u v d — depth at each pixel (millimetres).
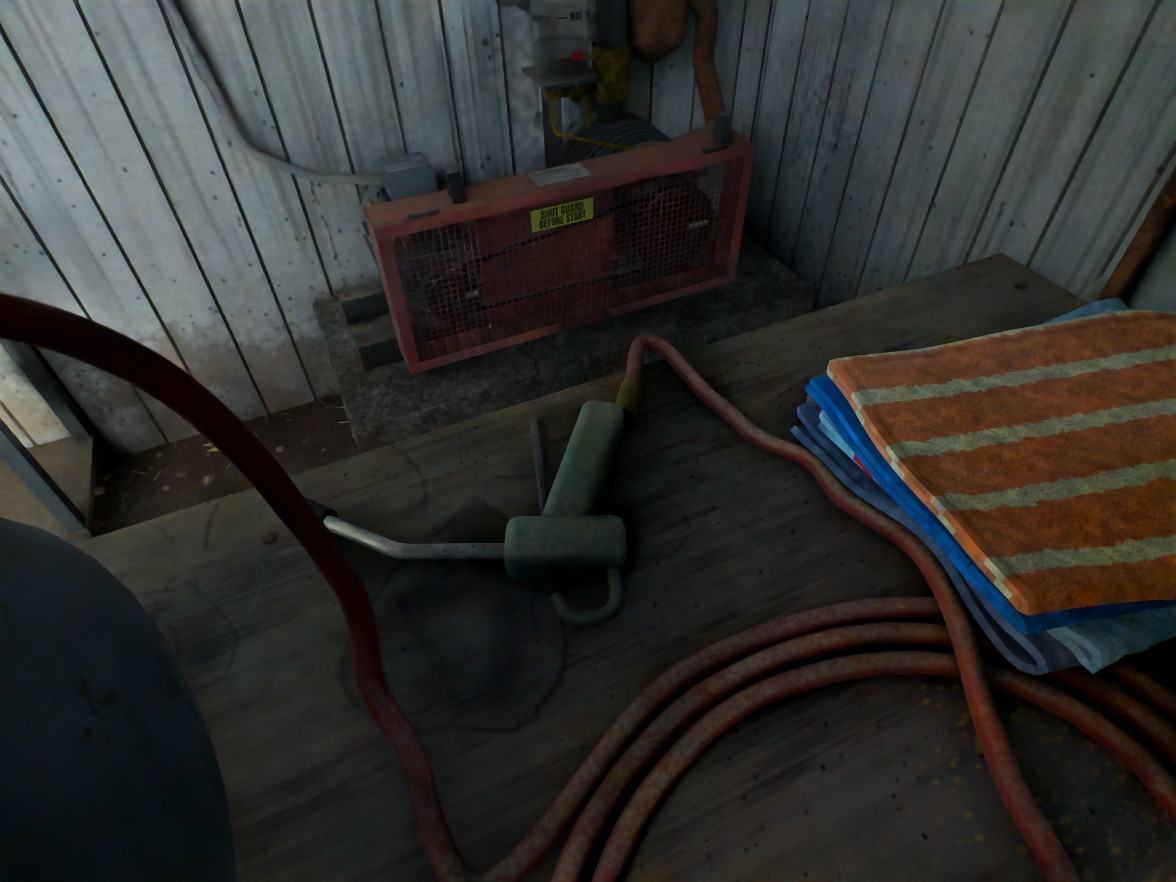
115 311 1466
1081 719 292
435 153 1534
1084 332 436
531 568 343
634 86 1628
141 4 1168
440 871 252
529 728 303
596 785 279
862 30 1428
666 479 403
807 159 1693
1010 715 302
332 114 1398
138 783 145
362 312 1538
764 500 390
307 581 358
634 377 439
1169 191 582
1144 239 610
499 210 1172
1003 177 1248
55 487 1326
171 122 1292
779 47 1661
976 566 316
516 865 257
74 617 154
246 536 380
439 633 336
